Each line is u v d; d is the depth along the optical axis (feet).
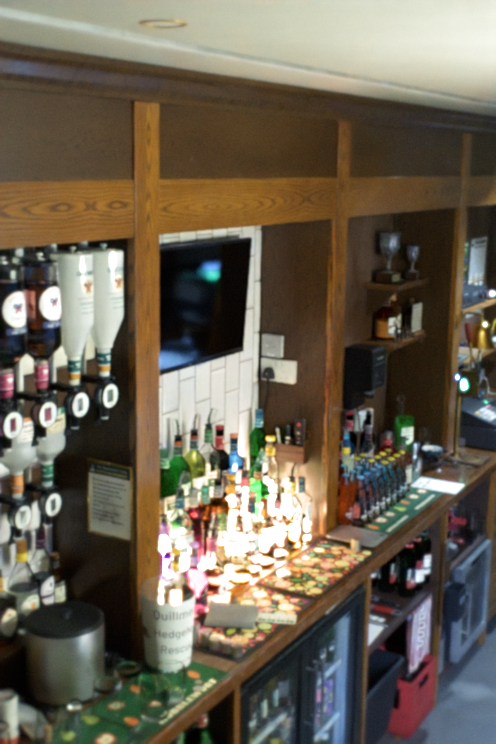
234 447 12.320
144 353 9.029
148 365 9.104
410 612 13.772
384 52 7.202
